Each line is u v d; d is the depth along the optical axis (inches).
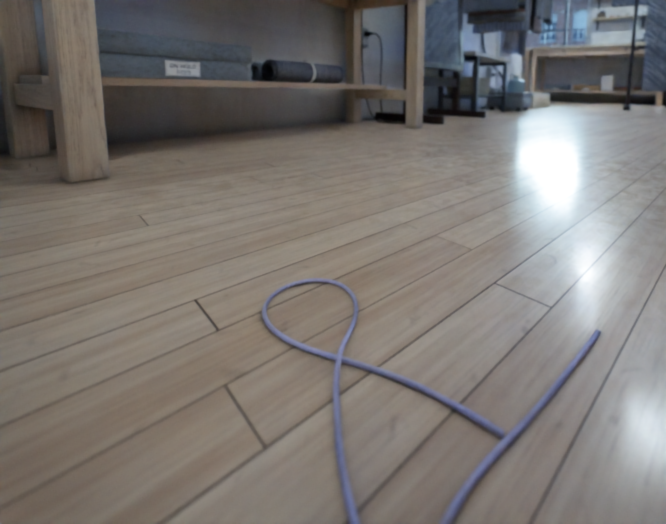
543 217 21.08
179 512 6.23
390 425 7.91
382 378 9.18
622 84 237.62
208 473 6.86
